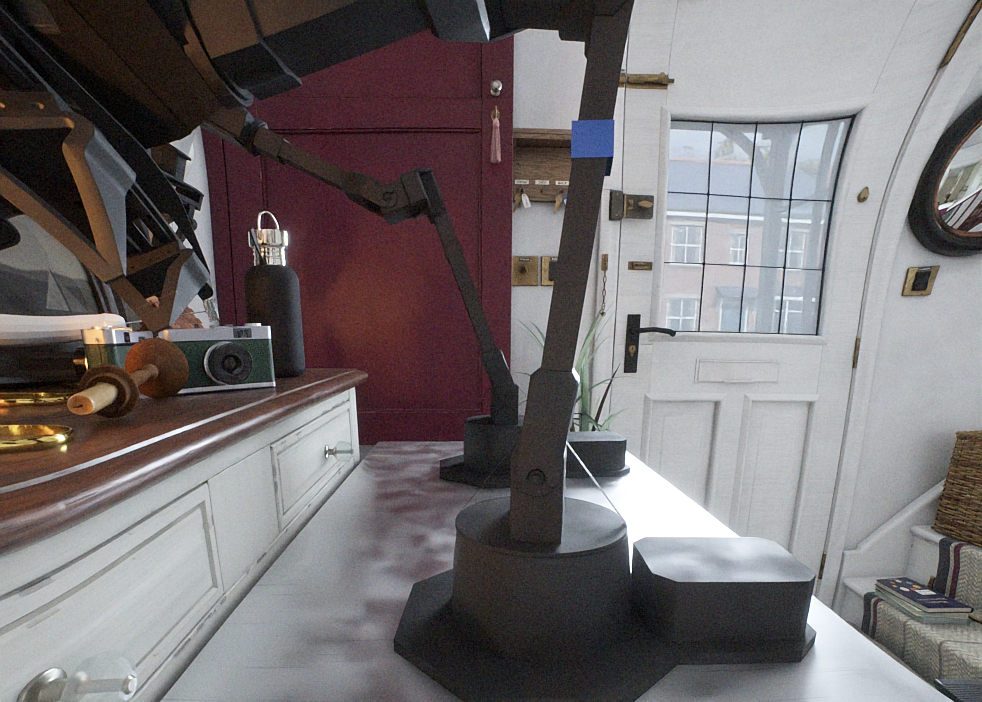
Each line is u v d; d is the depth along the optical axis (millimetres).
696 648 358
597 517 393
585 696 310
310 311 1345
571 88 1510
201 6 315
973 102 1591
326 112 1219
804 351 1744
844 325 1728
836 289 1696
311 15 309
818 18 1512
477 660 344
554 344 336
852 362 1761
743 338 1716
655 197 1601
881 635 1752
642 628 382
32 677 236
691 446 1814
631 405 1763
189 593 369
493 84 1184
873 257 1666
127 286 307
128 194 298
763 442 1823
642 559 393
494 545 340
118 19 317
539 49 1480
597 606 344
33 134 258
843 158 1607
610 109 297
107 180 259
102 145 257
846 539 1929
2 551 205
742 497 1878
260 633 389
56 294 701
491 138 1253
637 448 1802
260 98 361
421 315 1361
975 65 1554
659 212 1609
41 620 242
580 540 349
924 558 1864
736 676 341
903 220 1632
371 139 1249
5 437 322
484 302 1350
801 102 1552
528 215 1597
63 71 279
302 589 457
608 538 353
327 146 1248
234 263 1296
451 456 951
